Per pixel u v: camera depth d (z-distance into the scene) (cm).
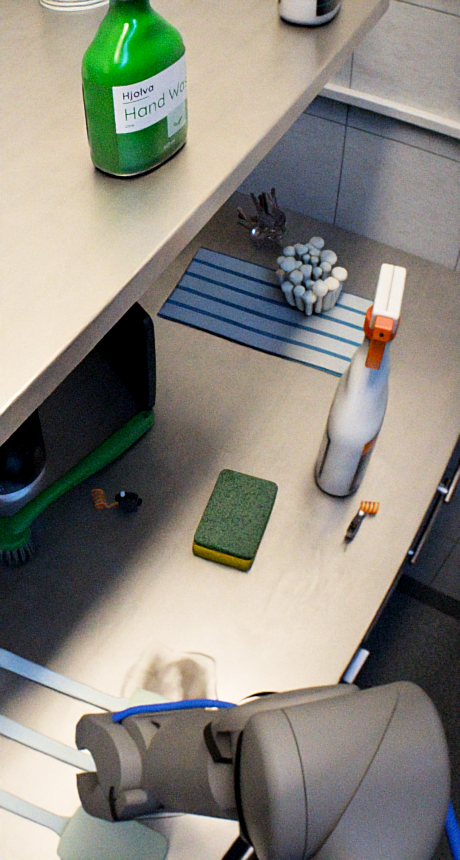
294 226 108.9
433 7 77.8
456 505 122.1
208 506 74.8
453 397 81.7
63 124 56.4
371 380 66.8
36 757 61.3
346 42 61.1
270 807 20.9
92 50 45.8
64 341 40.4
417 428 79.8
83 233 46.7
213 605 69.8
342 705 23.5
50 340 40.6
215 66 60.0
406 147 92.0
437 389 83.1
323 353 90.2
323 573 69.7
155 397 87.4
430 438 78.4
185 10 69.2
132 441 84.9
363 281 98.4
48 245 46.3
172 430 86.5
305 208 110.3
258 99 55.4
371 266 100.2
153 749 37.8
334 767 21.1
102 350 95.4
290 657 64.0
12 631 71.4
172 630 68.7
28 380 38.8
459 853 19.6
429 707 21.9
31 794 58.7
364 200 101.9
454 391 82.3
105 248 45.3
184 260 107.3
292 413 85.1
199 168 49.8
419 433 79.2
